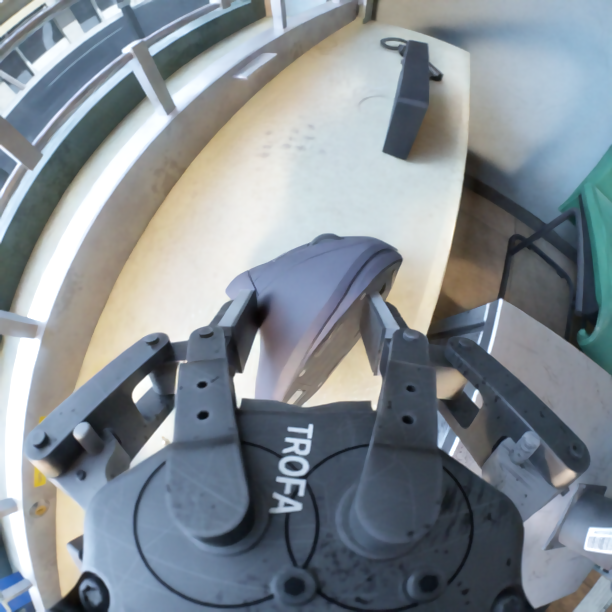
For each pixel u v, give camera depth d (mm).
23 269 184
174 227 180
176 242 177
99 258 145
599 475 100
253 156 193
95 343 161
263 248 173
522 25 197
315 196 181
